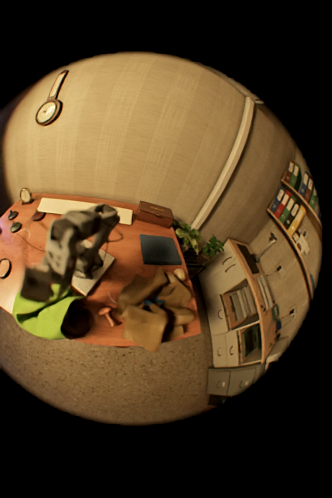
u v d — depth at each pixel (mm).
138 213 568
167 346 765
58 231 148
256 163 395
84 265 232
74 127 348
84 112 292
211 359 605
